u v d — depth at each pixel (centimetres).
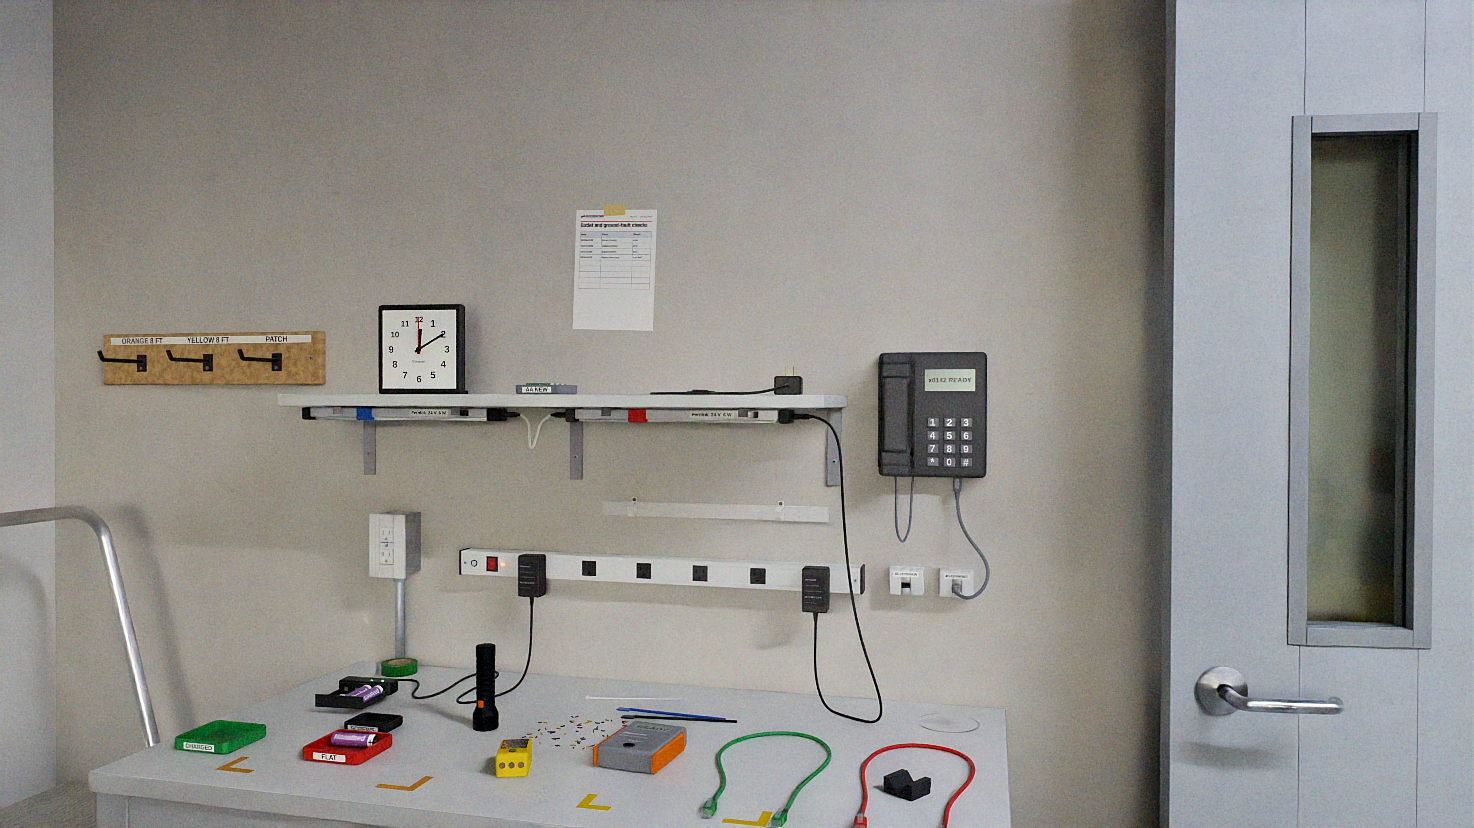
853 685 169.6
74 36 207.3
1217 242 138.5
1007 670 163.5
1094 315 159.7
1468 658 135.6
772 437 172.6
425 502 188.8
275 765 137.1
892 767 137.0
